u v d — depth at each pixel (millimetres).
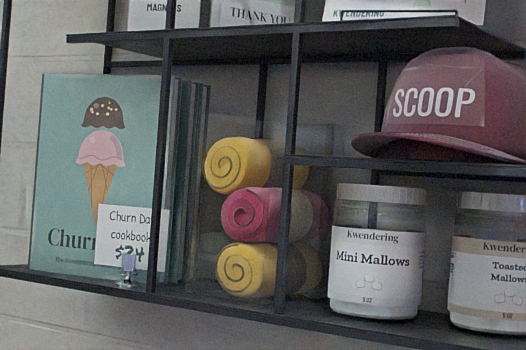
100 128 1135
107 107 1132
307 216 1029
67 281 1085
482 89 827
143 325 1281
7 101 1470
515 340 857
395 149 861
